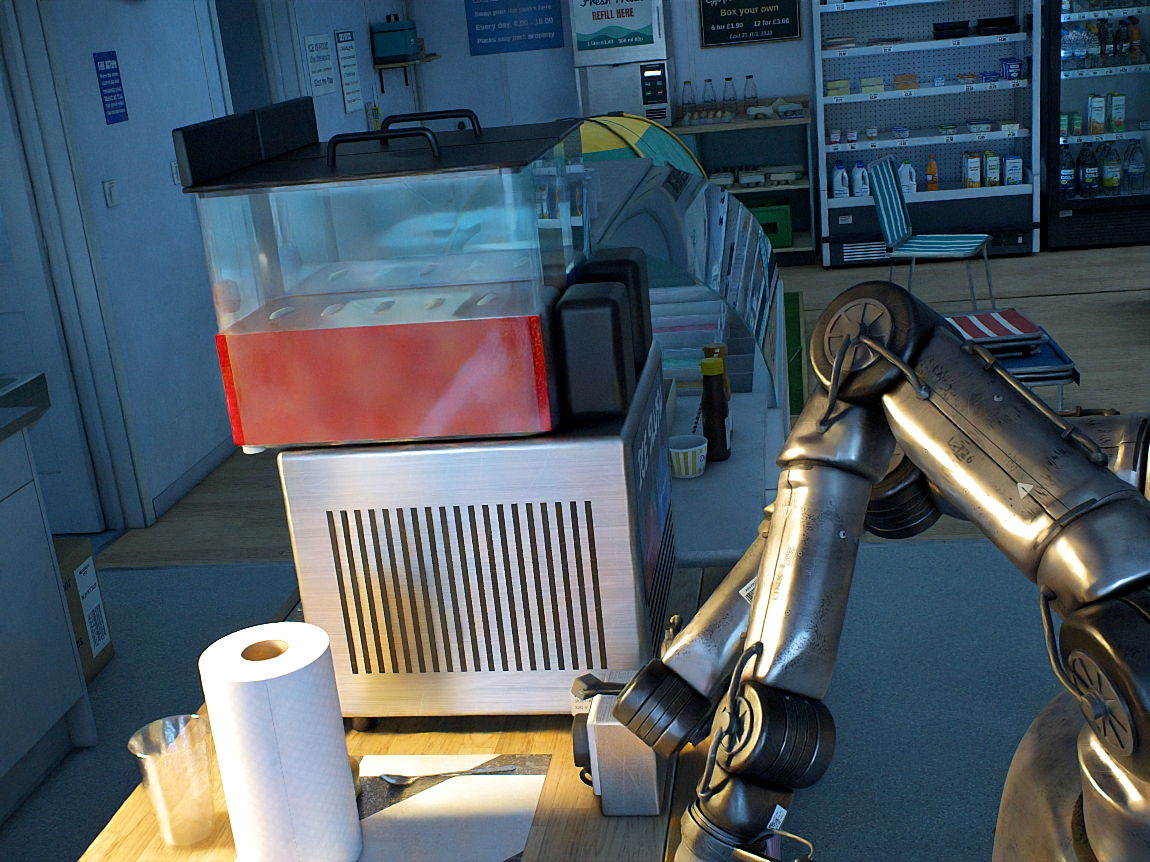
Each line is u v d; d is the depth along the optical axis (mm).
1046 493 883
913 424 970
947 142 8051
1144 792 836
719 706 1021
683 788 1435
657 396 1730
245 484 5425
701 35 8626
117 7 5027
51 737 3428
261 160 1607
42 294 4763
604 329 1445
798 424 1048
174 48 5479
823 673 1003
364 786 1498
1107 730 830
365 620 1538
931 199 8010
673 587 1918
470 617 1517
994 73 8020
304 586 1535
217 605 4305
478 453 1454
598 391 1468
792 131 8732
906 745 3149
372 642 1545
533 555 1482
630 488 1446
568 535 1469
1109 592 824
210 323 5692
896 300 1003
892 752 3127
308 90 6975
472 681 1543
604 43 8176
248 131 1559
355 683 1566
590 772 1444
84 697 3470
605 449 1431
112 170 4933
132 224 5063
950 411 952
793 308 6691
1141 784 838
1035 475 892
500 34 8814
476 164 1361
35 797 3303
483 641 1525
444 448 1459
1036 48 7675
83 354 4850
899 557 4150
